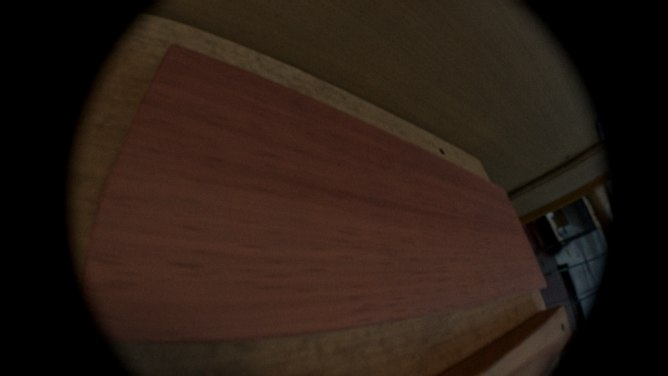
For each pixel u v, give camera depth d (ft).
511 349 0.346
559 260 12.237
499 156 0.987
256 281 0.196
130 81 0.273
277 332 0.186
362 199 0.321
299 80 0.488
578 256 11.450
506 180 1.215
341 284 0.240
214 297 0.172
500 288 0.427
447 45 0.515
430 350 0.343
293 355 0.239
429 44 0.509
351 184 0.324
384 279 0.276
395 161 0.421
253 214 0.223
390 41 0.493
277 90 0.331
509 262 0.506
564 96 0.698
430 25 0.469
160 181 0.188
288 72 0.480
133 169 0.179
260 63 0.443
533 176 1.229
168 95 0.228
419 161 0.476
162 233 0.172
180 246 0.175
